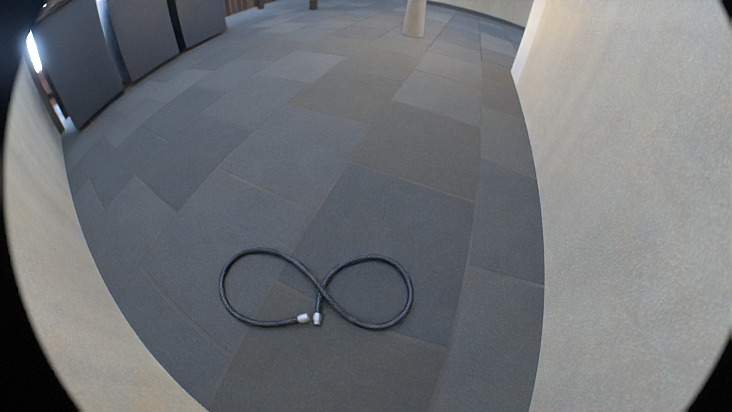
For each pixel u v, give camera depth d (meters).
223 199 0.576
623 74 0.318
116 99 1.020
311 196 0.613
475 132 0.867
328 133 0.791
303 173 0.664
